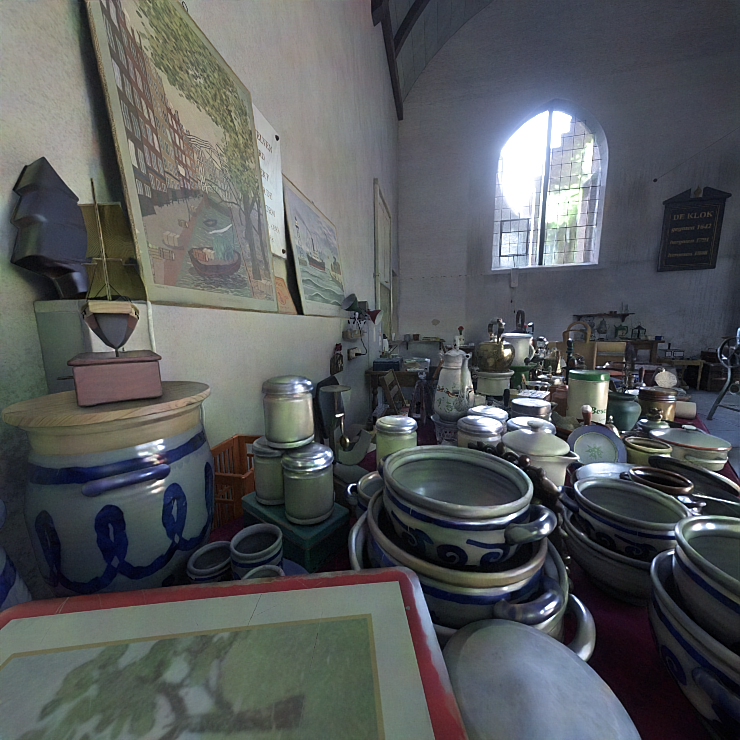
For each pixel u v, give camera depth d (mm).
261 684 114
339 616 139
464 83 5835
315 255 1883
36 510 364
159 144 797
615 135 5492
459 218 6163
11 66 588
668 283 5633
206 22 1064
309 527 538
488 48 5689
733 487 674
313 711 106
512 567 397
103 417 352
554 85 5568
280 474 592
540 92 5621
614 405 1124
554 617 286
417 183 6230
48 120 639
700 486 698
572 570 528
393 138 5532
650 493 513
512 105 5731
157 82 807
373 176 3839
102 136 737
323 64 2130
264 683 114
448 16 5361
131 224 706
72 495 360
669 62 5227
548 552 374
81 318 597
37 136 622
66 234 587
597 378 1038
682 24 5137
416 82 5991
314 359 1698
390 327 5274
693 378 5518
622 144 5489
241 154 1146
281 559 404
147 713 107
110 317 356
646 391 1259
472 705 190
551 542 409
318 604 145
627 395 1163
